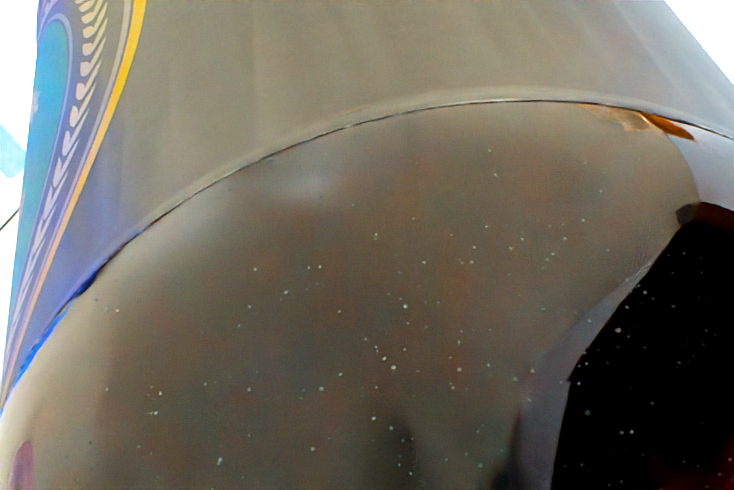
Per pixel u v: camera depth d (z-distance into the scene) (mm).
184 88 111
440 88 98
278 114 100
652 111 97
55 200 117
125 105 116
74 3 149
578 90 99
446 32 106
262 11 115
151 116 111
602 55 106
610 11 117
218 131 102
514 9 110
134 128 111
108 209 105
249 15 115
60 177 119
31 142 141
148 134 109
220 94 106
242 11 116
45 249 113
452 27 107
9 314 121
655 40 115
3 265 692
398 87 99
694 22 508
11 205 668
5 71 534
